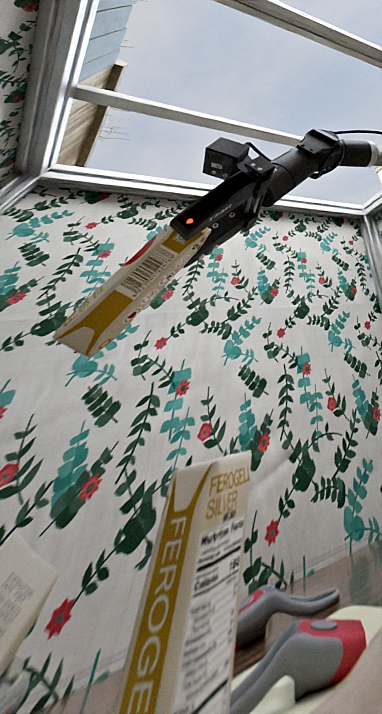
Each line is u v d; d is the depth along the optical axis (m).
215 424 0.363
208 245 0.269
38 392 0.325
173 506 0.152
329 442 0.395
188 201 0.630
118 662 0.230
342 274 0.643
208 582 0.132
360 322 0.564
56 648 0.225
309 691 0.160
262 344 0.460
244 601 0.237
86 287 0.425
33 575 0.144
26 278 0.404
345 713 0.089
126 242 0.503
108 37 0.777
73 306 0.401
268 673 0.161
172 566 0.135
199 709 0.111
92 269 0.447
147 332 0.411
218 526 0.146
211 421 0.364
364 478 0.380
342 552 0.322
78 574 0.251
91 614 0.240
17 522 0.259
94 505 0.282
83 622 0.236
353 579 0.270
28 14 0.325
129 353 0.385
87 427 0.319
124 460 0.311
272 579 0.289
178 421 0.352
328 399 0.436
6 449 0.287
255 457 0.354
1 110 0.375
